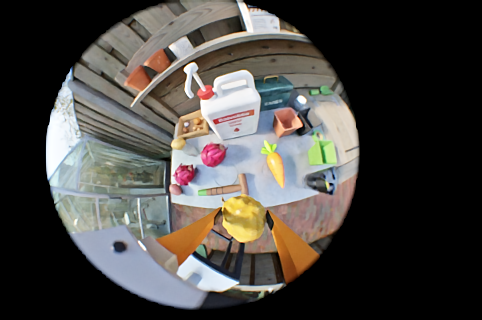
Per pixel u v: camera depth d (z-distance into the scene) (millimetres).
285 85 194
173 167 524
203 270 210
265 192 272
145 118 684
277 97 255
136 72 183
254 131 331
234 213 86
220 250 866
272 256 445
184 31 117
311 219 408
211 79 341
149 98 376
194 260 253
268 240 637
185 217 1313
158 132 873
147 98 372
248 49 171
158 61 172
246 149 356
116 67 189
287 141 271
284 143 277
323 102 155
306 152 215
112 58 131
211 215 86
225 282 134
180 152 529
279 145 288
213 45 126
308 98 218
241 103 199
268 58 180
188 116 526
